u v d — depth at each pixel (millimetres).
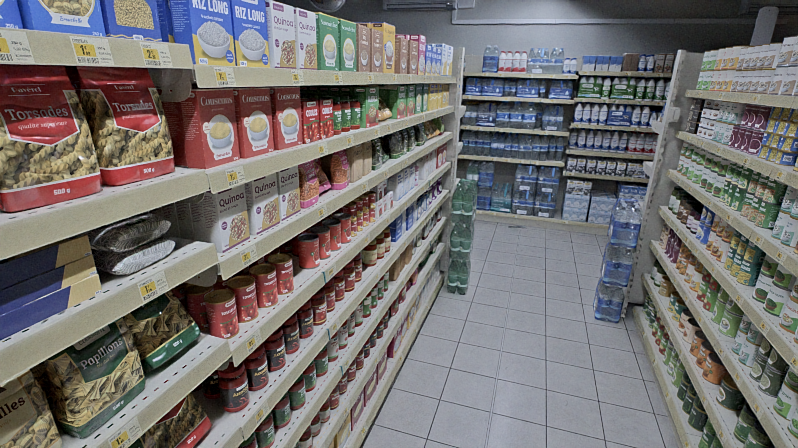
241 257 1004
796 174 1473
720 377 1981
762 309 1629
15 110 563
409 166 2454
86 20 626
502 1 5211
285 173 1201
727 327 1912
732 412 1828
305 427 1448
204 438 1047
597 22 4943
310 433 1578
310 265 1457
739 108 2090
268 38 1074
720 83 2312
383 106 1973
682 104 2835
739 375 1666
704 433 1960
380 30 1783
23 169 576
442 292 3667
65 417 700
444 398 2451
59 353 674
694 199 2616
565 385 2580
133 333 843
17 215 571
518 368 2723
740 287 1805
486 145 5335
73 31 611
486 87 5127
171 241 843
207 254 894
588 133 5033
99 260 742
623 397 2491
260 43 1030
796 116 1588
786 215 1577
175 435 963
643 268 3249
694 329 2282
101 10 657
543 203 5279
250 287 1121
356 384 1946
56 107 612
